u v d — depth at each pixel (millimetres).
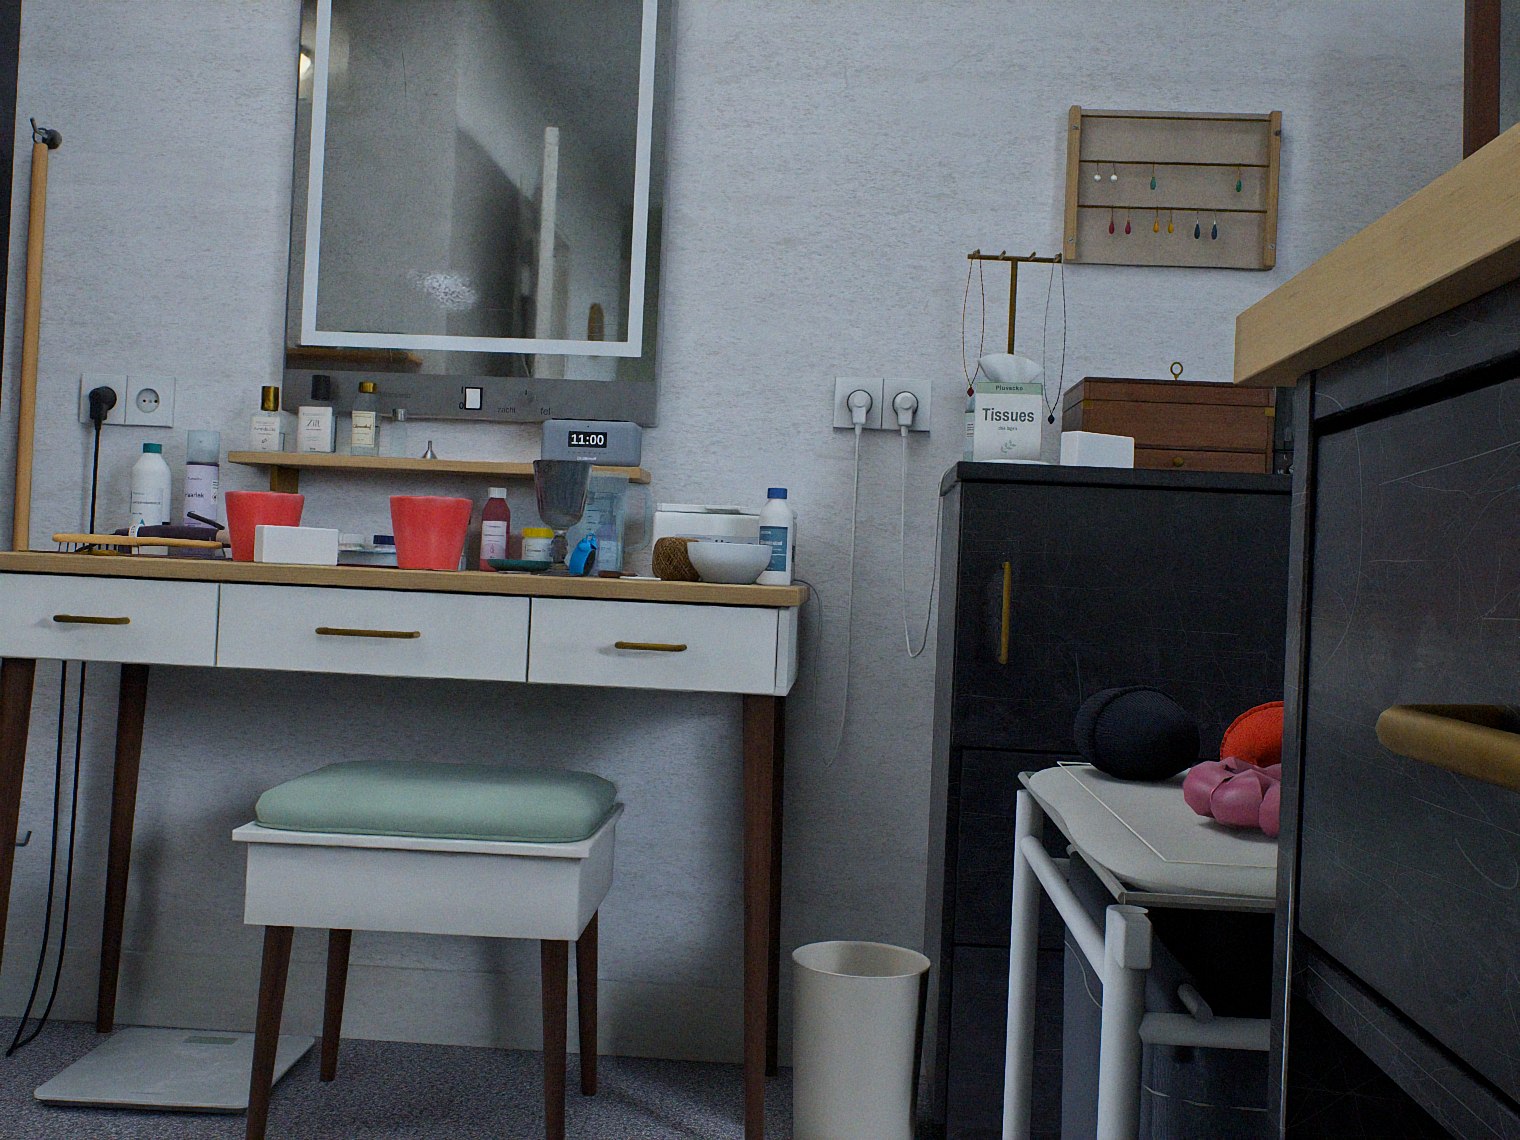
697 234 2363
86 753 2409
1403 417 409
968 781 1900
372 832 1845
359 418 2299
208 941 2392
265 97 2408
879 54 2351
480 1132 2000
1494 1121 342
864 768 2335
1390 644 411
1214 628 1885
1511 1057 326
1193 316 2315
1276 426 2101
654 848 2352
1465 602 362
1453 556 370
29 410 2380
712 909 2345
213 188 2411
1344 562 453
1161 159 2309
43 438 2421
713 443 2357
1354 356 449
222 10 2415
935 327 2339
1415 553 396
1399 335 412
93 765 2408
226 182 2410
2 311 2405
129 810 2329
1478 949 346
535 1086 2186
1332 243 2305
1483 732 272
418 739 2377
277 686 2392
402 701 2379
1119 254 2311
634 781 2356
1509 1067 327
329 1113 2044
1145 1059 610
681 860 2349
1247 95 2316
